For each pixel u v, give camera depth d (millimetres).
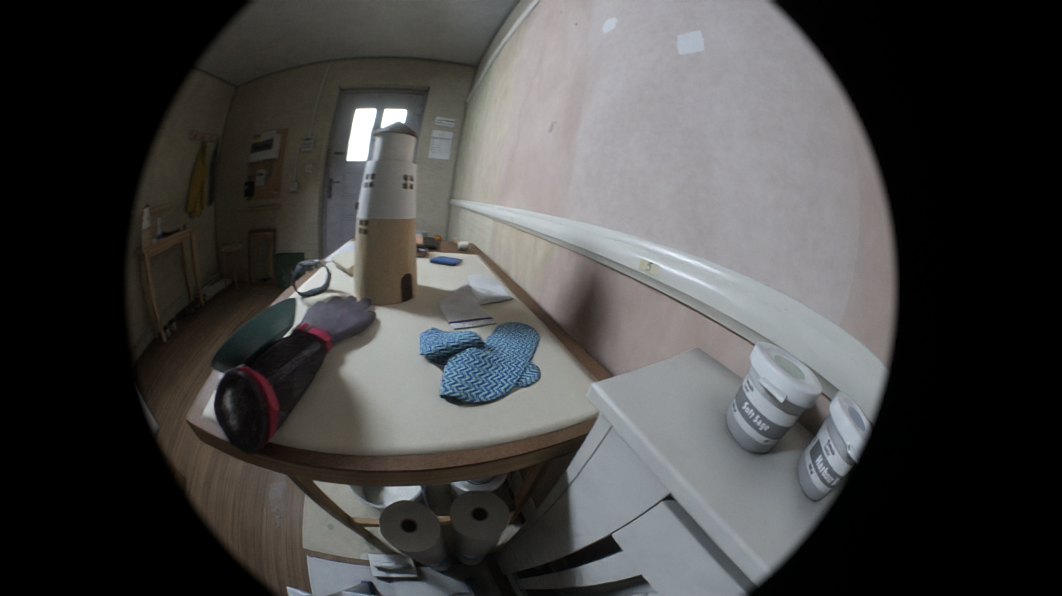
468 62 1696
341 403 183
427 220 2275
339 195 1936
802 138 68
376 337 303
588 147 413
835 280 64
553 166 538
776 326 123
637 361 314
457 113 1955
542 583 180
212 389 96
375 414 186
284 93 1089
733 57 100
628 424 120
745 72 97
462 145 1928
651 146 277
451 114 1940
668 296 272
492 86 1112
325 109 1423
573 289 472
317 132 1491
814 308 89
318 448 127
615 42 280
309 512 337
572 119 452
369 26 859
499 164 921
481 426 205
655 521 86
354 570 218
